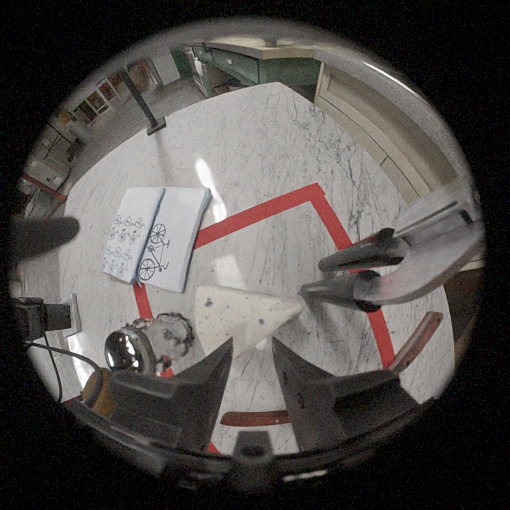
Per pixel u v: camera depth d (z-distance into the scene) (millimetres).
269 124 270
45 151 1129
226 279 207
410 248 52
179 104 1651
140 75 3148
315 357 171
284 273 200
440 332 140
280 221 217
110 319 212
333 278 103
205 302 135
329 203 215
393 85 146
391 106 204
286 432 145
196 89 1744
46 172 1292
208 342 127
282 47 267
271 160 245
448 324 139
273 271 202
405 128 212
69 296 220
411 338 148
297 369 61
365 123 312
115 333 101
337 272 192
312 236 207
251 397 166
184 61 1608
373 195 211
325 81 323
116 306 216
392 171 320
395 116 213
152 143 302
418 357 141
